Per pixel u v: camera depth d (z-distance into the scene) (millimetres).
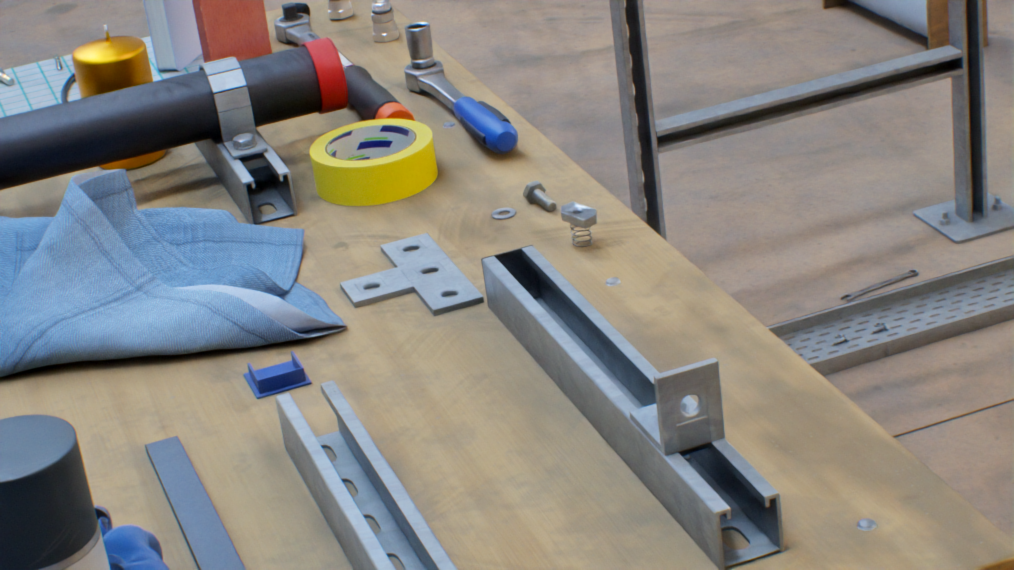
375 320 1554
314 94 1821
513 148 1799
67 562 1020
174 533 1316
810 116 4124
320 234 1711
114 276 1591
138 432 1443
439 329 1527
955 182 3589
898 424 3023
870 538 1212
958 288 3382
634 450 1297
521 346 1486
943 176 3785
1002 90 4118
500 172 1781
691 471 1226
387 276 1609
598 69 4519
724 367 1420
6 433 1033
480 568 1236
